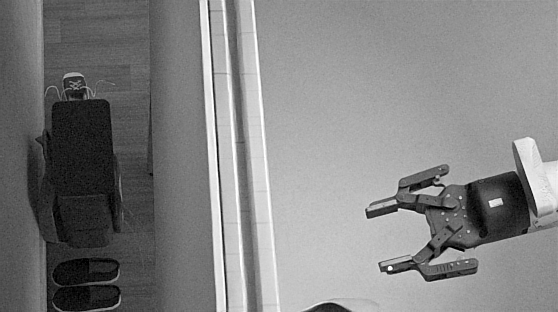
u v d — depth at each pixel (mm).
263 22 1361
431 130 1284
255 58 454
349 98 1306
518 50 1339
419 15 1365
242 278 406
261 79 1320
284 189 1247
